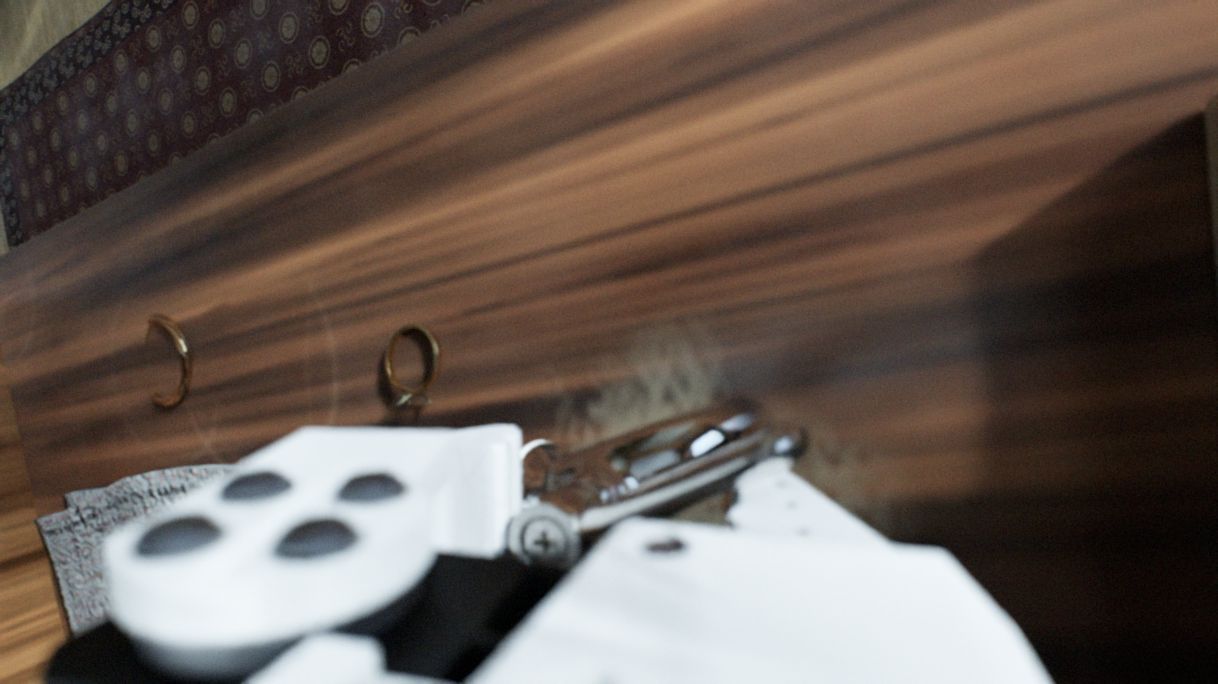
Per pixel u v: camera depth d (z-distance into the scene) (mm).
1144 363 111
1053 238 115
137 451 255
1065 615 121
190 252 226
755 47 135
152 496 225
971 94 119
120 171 1799
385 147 182
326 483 57
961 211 121
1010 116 116
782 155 135
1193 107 105
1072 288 115
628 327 154
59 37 1885
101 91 1802
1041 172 115
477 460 99
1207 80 104
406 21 1301
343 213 191
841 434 135
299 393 208
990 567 125
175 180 226
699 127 142
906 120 124
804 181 133
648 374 153
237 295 217
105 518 249
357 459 64
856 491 135
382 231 185
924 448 129
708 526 150
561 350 163
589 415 162
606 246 155
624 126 149
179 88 1644
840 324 133
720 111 139
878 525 134
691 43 141
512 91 162
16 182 2072
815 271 134
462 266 174
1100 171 111
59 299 270
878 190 127
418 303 182
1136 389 112
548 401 166
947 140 121
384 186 183
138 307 244
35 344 284
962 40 118
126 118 1761
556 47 155
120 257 246
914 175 124
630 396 156
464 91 168
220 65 1565
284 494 55
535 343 166
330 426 203
